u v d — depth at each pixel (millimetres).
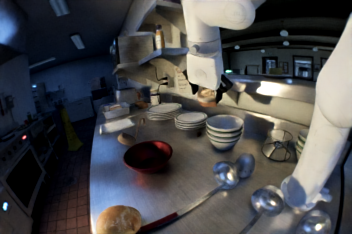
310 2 852
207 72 310
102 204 249
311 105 297
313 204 137
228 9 157
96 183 320
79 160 1817
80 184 1285
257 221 175
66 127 2030
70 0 879
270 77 450
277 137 429
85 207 959
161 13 618
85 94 4671
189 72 352
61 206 871
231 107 616
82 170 1569
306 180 155
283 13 1652
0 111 715
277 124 421
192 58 307
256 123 510
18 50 611
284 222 145
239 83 413
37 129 1272
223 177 312
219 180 309
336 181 146
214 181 315
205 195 269
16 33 461
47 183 1148
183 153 460
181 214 223
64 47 2409
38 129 1304
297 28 2248
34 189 754
